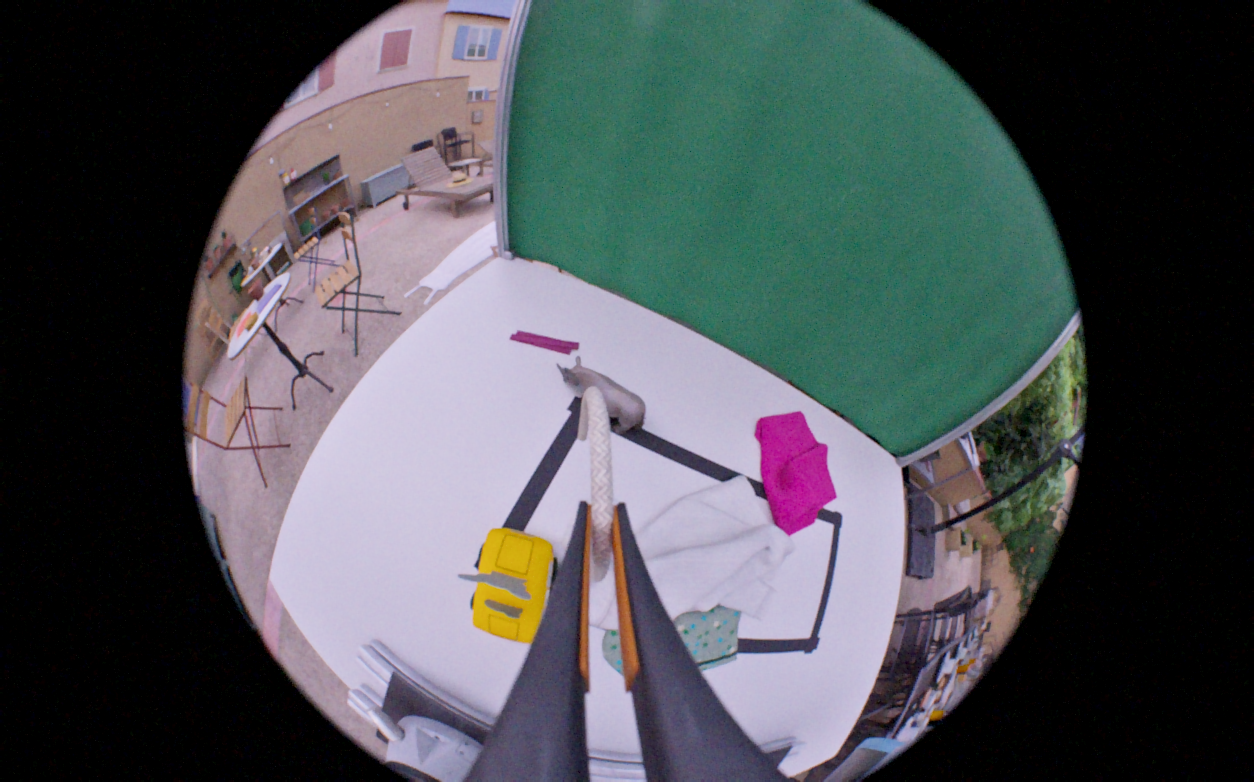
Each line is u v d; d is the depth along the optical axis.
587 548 0.060
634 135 0.234
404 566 0.164
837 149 0.149
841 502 0.341
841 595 0.243
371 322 1.143
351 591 0.108
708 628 0.201
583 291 0.452
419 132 1.994
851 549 0.293
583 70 0.159
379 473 0.206
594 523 0.076
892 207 0.159
